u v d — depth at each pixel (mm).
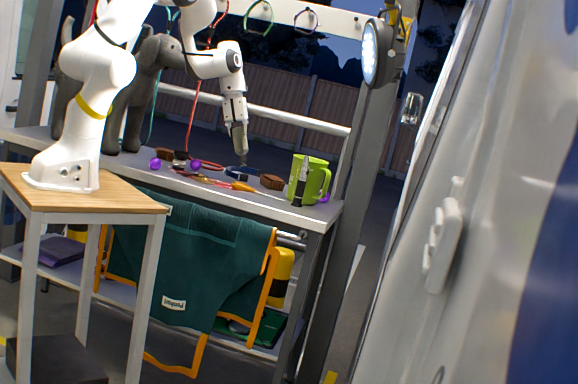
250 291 1857
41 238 2447
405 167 14167
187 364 2325
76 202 1381
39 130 2207
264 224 1881
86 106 1442
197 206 1834
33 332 2211
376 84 1438
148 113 15351
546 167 230
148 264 1543
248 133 14860
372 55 1425
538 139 262
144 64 1975
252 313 1863
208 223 1826
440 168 642
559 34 259
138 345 1596
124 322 2540
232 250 1824
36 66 2400
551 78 260
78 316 1887
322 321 2265
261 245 1797
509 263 257
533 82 312
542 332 168
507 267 259
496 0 637
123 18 1458
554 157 219
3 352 1992
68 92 2038
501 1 630
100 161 1958
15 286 2561
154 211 1507
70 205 1345
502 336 225
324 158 14518
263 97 14716
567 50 234
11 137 2034
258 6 2175
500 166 372
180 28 1798
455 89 775
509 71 424
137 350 1599
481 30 654
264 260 1800
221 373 2322
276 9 2162
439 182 639
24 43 2920
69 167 1457
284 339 1918
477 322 295
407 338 645
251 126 14881
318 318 2267
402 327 645
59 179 1451
